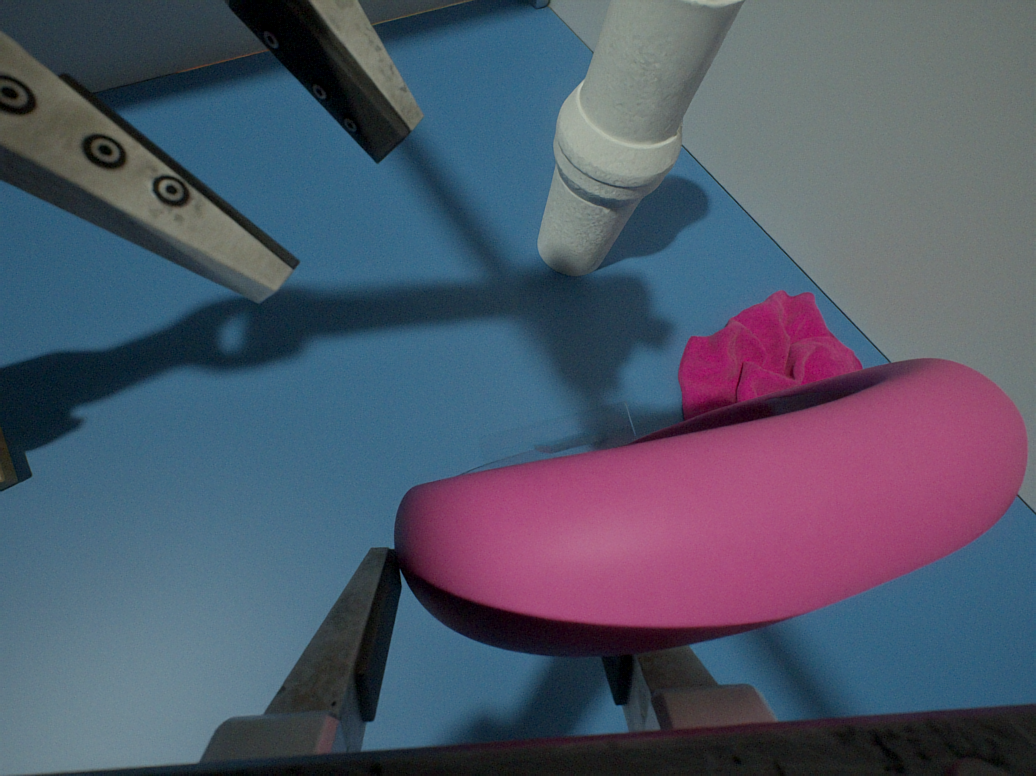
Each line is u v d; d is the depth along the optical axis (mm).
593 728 370
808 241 568
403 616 381
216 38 570
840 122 479
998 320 448
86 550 369
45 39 485
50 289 447
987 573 468
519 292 520
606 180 381
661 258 568
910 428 66
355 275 499
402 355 471
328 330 470
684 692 64
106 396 416
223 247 57
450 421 451
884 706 406
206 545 382
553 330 507
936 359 90
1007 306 437
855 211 507
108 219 55
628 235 575
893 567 63
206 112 558
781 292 564
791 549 58
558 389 481
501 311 507
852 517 59
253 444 417
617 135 356
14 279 446
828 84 471
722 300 556
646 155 365
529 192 580
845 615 432
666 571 58
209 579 373
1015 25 352
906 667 421
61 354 425
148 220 52
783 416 68
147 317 449
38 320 434
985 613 451
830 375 505
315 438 427
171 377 430
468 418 455
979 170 408
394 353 471
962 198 426
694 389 493
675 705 62
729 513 58
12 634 342
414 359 471
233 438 417
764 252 596
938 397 71
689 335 530
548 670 381
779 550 58
